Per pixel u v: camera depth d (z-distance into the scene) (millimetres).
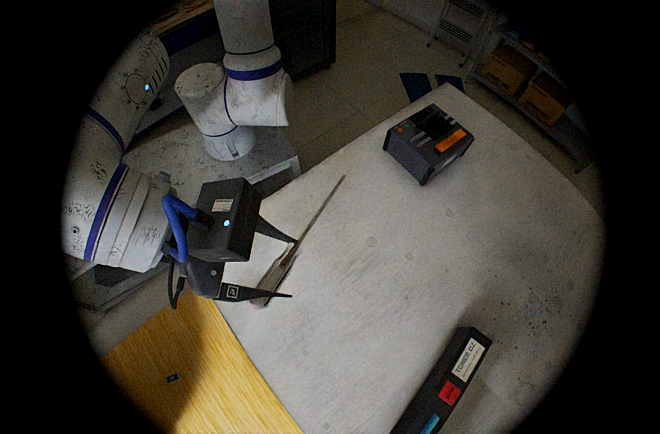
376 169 639
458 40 2048
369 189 615
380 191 613
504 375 445
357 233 567
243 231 193
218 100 652
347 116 1735
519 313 494
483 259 544
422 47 2129
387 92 1847
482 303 505
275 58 586
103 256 179
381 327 487
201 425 403
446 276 529
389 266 537
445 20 1858
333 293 513
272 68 594
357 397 435
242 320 489
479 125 711
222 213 187
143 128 1496
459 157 659
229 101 652
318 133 1668
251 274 527
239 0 442
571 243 560
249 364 453
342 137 1656
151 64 221
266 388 436
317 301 506
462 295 512
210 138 781
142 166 858
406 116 718
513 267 536
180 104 1579
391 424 415
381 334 481
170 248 208
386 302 506
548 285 518
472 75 1829
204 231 185
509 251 552
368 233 567
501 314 494
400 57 2047
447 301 507
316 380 447
